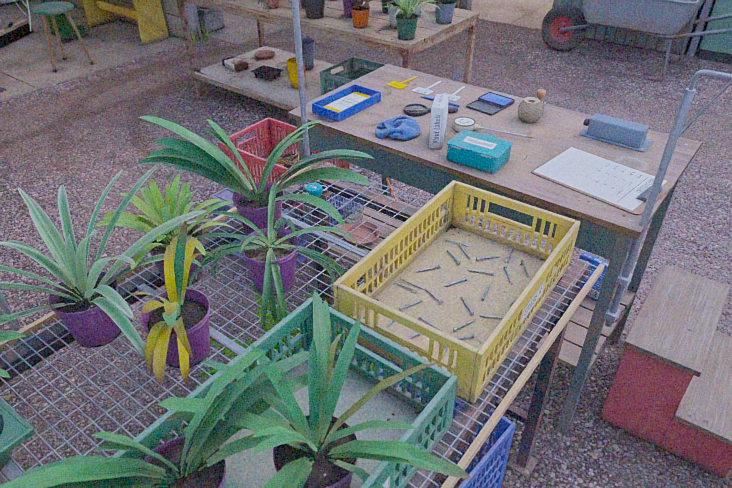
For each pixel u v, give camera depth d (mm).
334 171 1386
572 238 1307
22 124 3929
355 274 1194
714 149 3568
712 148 3579
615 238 1501
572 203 1526
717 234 2860
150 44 5261
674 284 1947
